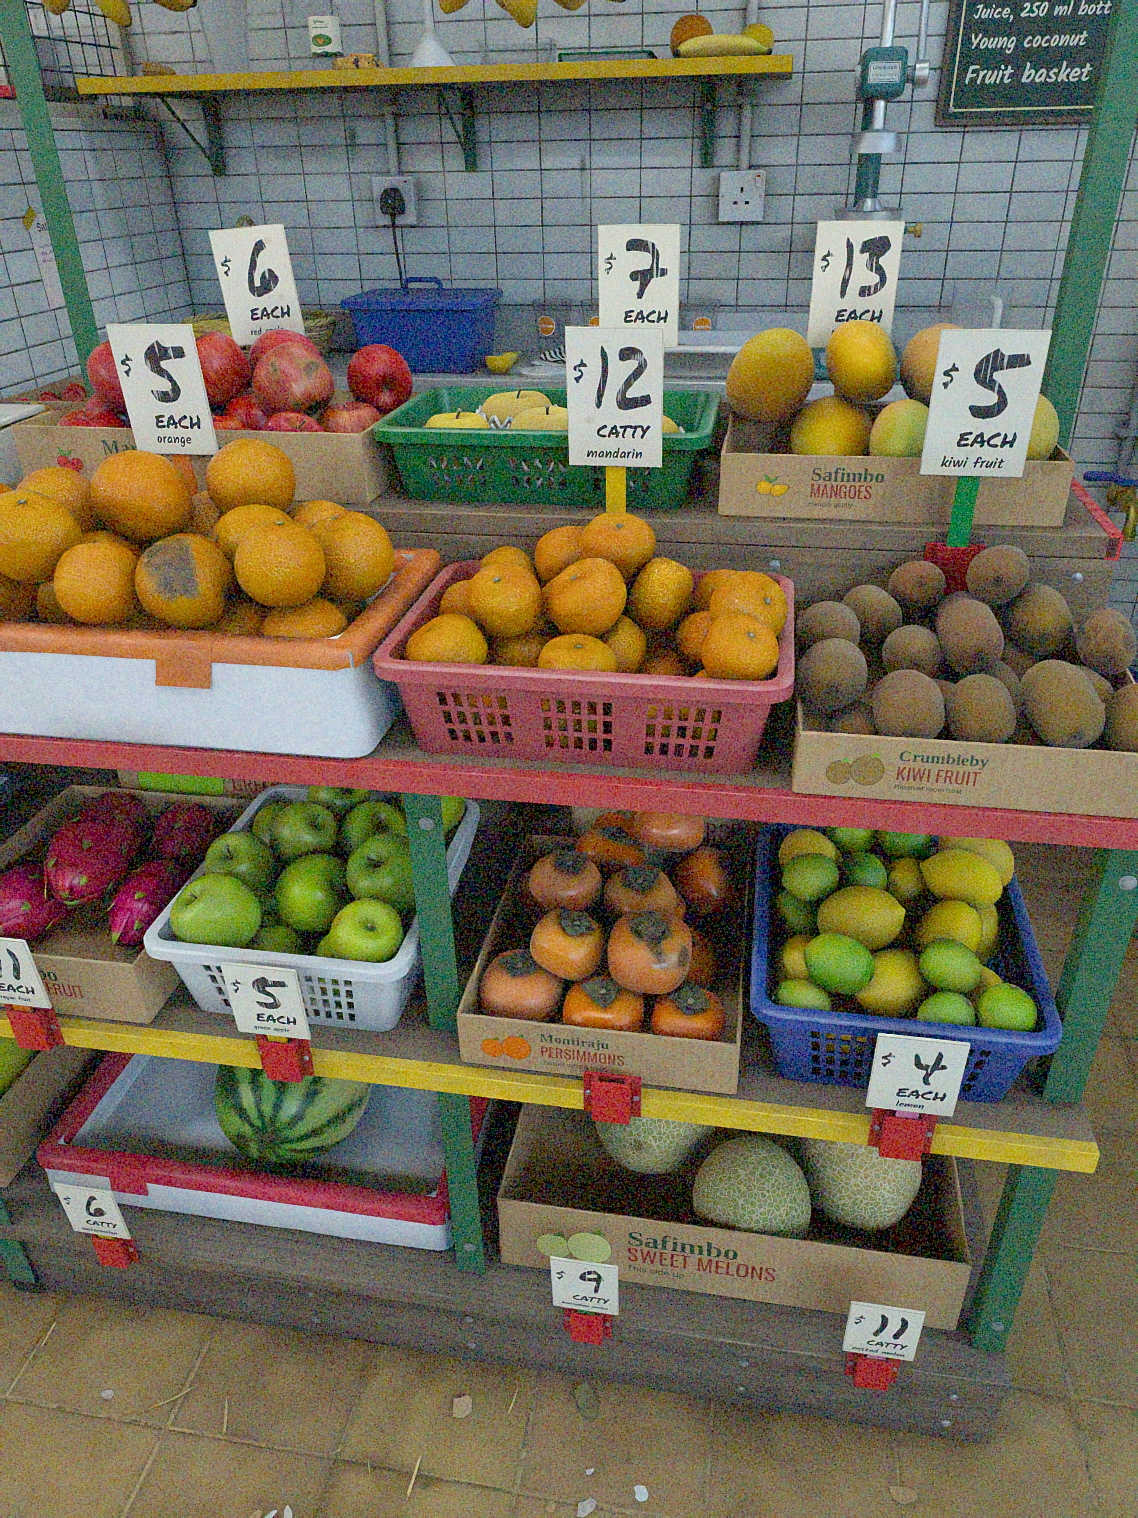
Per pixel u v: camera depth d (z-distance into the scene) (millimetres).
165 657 857
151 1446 1177
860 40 1931
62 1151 1281
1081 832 789
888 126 1987
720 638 793
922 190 2028
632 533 898
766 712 814
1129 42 949
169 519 935
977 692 784
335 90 1993
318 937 1148
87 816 1125
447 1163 1124
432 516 1045
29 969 983
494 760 877
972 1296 1174
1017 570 888
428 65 1887
